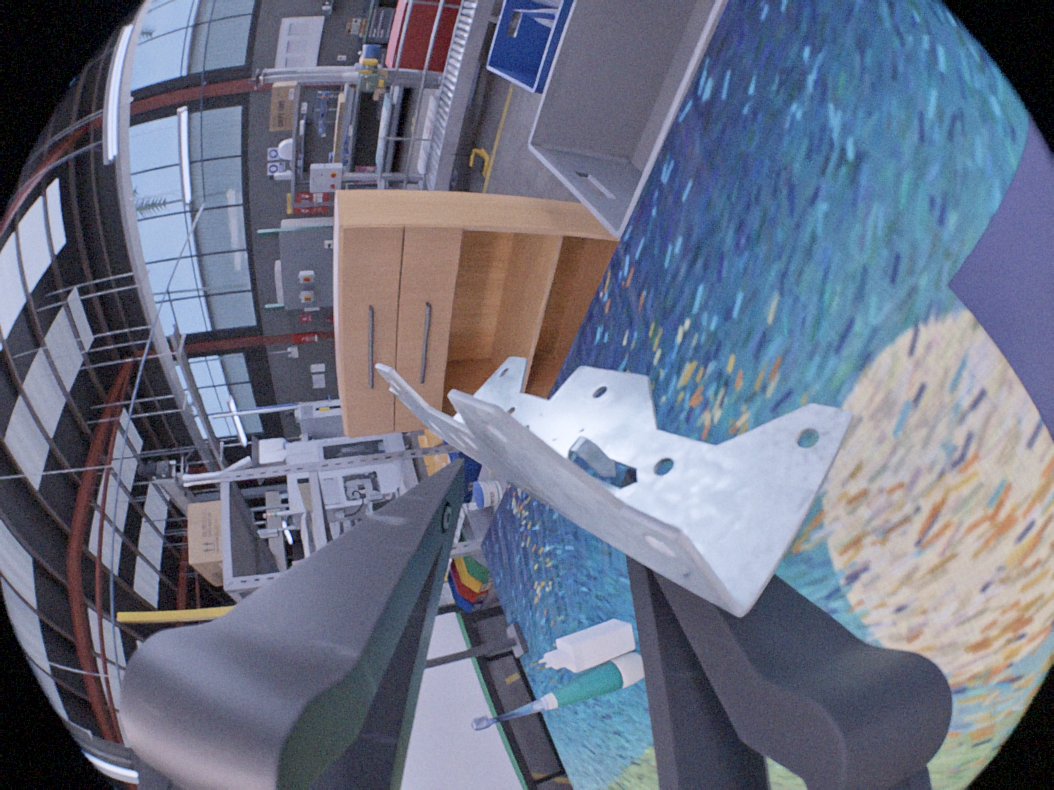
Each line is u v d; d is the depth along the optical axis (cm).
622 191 74.6
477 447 9.1
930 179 15.9
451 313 147.7
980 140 11.9
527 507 69.0
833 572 24.8
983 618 14.4
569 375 53.6
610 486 8.4
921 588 18.8
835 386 24.3
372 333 134.1
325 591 5.1
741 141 27.2
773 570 5.4
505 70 128.5
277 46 418.9
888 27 13.7
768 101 24.2
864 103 18.0
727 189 29.5
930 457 18.7
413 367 153.1
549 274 156.5
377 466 612.9
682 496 7.2
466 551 158.2
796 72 21.4
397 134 611.3
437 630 174.1
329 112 537.5
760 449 6.8
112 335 608.7
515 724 390.9
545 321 216.5
